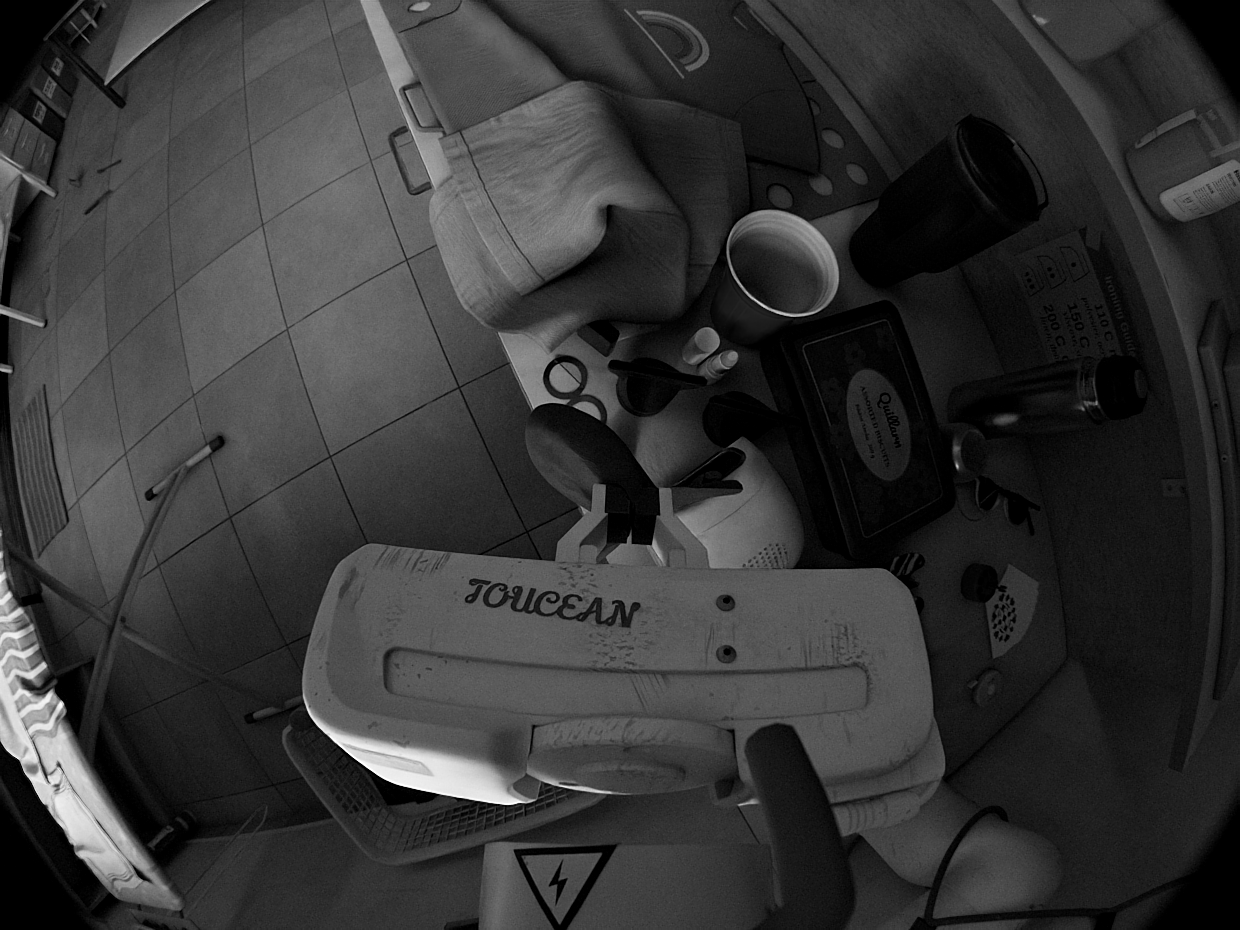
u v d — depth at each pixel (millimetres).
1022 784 407
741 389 484
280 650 1171
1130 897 134
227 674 1142
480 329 1269
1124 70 158
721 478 361
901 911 229
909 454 436
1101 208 290
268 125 1208
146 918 288
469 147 451
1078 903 186
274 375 1201
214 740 1116
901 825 314
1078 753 377
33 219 1013
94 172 1086
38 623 929
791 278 434
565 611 148
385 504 1227
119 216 1119
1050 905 213
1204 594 143
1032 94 290
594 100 434
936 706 499
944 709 501
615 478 207
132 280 1133
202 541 1154
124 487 1115
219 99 1180
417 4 463
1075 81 137
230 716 1133
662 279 444
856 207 509
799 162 493
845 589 158
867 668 136
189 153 1165
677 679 136
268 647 1167
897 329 441
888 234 405
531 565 161
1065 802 327
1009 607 511
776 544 372
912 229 338
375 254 1244
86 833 286
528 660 135
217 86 1177
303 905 650
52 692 314
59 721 311
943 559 504
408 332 1248
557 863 81
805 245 391
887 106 492
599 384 470
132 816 920
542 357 465
